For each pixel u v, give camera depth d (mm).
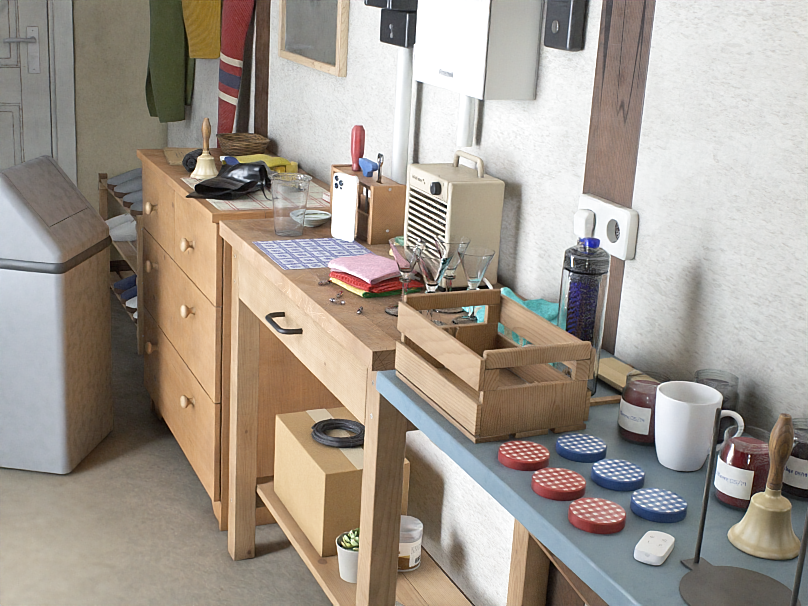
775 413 1589
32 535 2924
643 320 1855
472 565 2487
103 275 3344
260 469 2992
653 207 1810
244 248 2491
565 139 2031
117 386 3919
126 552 2870
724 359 1679
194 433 3104
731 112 1629
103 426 3459
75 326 3179
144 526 3002
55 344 3116
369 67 2821
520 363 1543
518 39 2066
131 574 2773
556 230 2079
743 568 1263
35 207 3072
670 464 1505
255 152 3455
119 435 3537
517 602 2181
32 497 3120
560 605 2154
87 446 3349
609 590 1234
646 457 1541
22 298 3092
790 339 1552
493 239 2191
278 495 2763
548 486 1408
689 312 1746
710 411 1469
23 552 2842
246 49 3753
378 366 1869
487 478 1477
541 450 1510
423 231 2336
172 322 3260
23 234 3039
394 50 2678
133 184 4435
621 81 1863
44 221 3069
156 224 3366
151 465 3350
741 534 1317
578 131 1991
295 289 2192
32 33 4549
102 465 3331
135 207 4147
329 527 2489
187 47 4379
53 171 3272
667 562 1273
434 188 2153
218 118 3762
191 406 3115
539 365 1717
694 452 1488
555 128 2059
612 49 1880
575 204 2016
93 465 3328
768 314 1588
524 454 1495
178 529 2997
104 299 3370
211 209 2765
